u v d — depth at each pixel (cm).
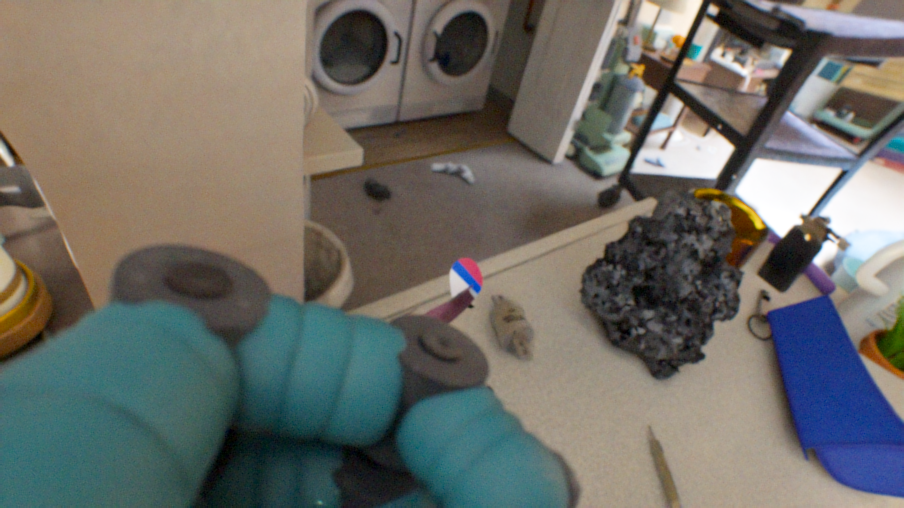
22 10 15.2
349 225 190.1
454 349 5.2
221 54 19.1
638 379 40.6
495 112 299.7
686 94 191.5
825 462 36.0
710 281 37.3
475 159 251.0
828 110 445.0
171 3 16.8
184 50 18.1
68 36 15.9
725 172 174.7
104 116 17.8
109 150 18.7
